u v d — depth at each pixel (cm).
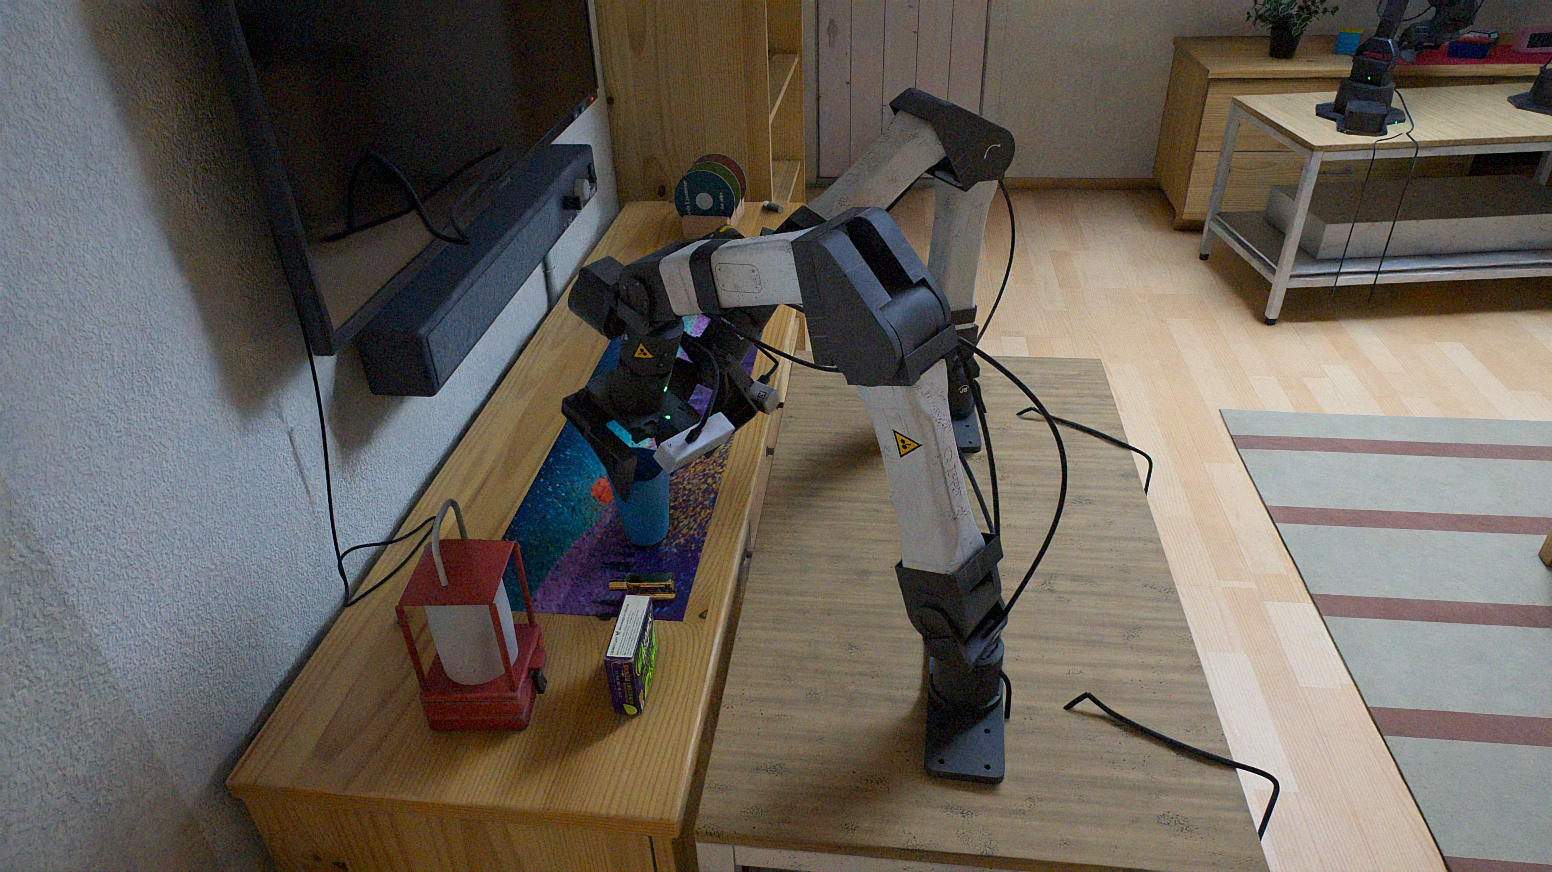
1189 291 282.8
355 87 96.8
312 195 90.4
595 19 195.4
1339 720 152.9
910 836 82.0
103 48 75.5
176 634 85.7
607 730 90.2
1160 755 88.0
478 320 122.5
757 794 86.0
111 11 76.2
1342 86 253.3
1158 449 216.6
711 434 101.0
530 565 110.1
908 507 84.6
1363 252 261.4
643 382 99.5
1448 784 141.9
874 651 99.8
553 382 145.0
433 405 132.3
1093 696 92.3
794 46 262.5
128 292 78.9
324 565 107.9
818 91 353.9
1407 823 137.5
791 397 142.6
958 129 110.3
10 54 67.7
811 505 120.7
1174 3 321.4
